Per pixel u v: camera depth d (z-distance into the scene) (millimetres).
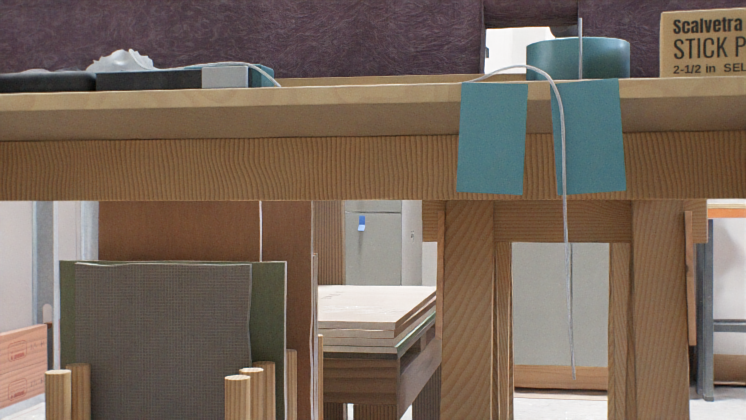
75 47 1319
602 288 3706
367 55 1246
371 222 3887
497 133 884
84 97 958
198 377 1566
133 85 988
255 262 1617
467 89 889
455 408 1731
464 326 1763
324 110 969
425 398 2707
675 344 1691
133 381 1587
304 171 1364
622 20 1189
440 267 1787
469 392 1734
